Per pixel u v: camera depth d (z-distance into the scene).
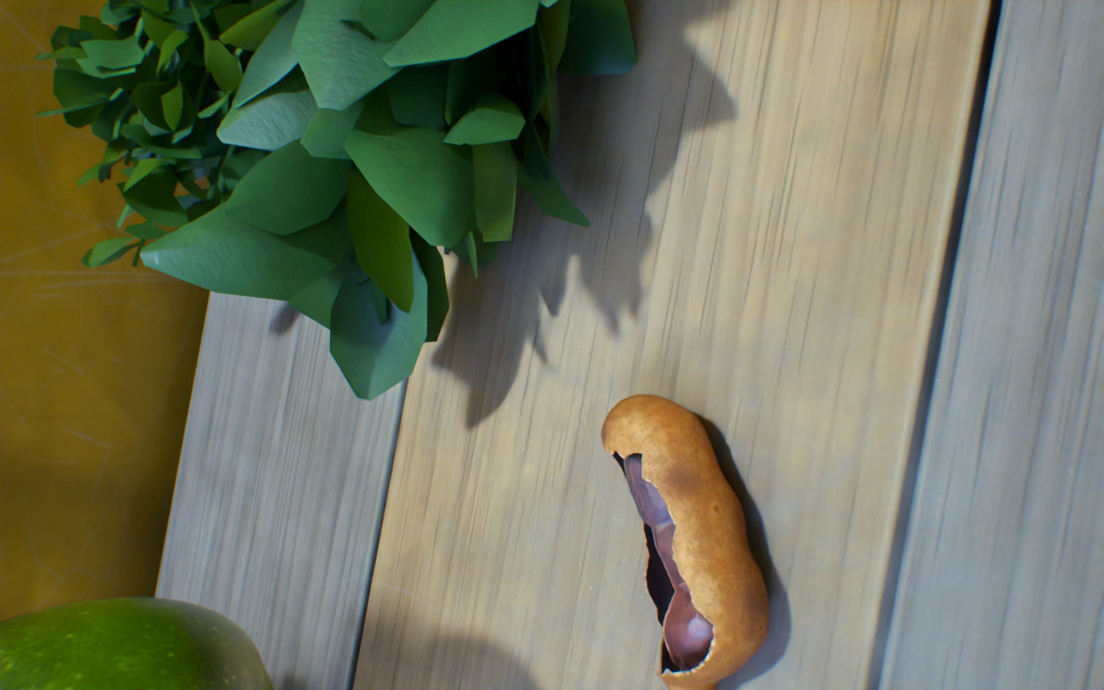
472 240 0.189
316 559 0.282
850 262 0.166
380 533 0.264
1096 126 0.139
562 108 0.228
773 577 0.168
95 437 0.348
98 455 0.350
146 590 0.378
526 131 0.190
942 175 0.155
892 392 0.157
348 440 0.278
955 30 0.157
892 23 0.166
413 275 0.194
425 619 0.240
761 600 0.154
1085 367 0.136
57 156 0.320
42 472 0.332
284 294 0.174
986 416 0.145
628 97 0.212
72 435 0.340
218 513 0.335
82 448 0.344
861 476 0.159
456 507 0.237
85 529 0.350
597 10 0.205
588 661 0.198
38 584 0.338
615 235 0.209
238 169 0.253
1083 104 0.141
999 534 0.141
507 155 0.165
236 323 0.345
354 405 0.278
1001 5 0.165
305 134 0.162
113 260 0.262
